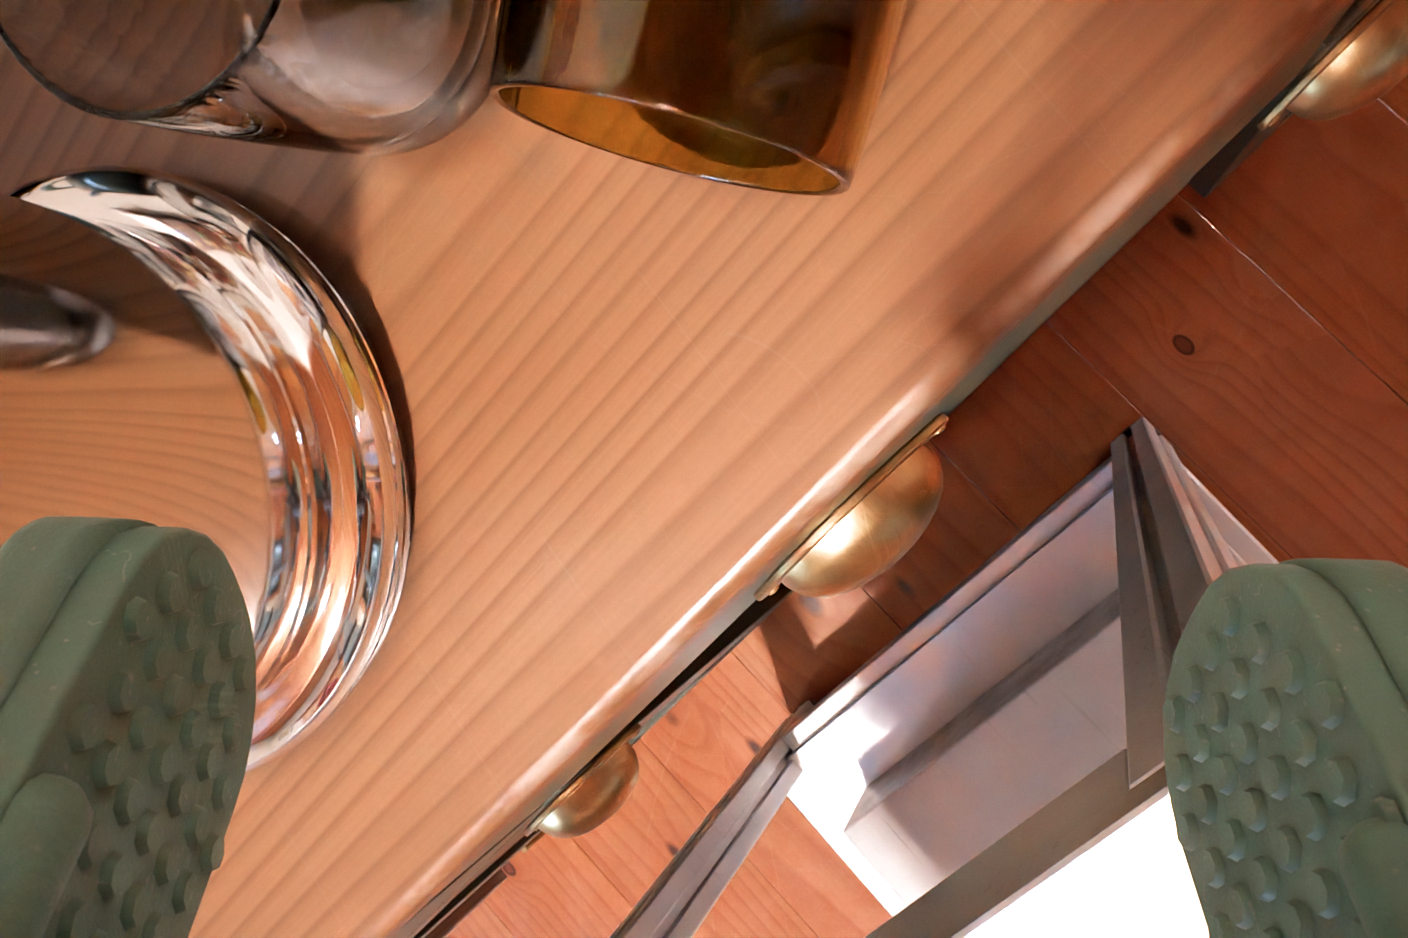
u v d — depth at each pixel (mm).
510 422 303
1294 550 1060
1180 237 1055
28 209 260
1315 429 1039
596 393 293
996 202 253
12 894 58
